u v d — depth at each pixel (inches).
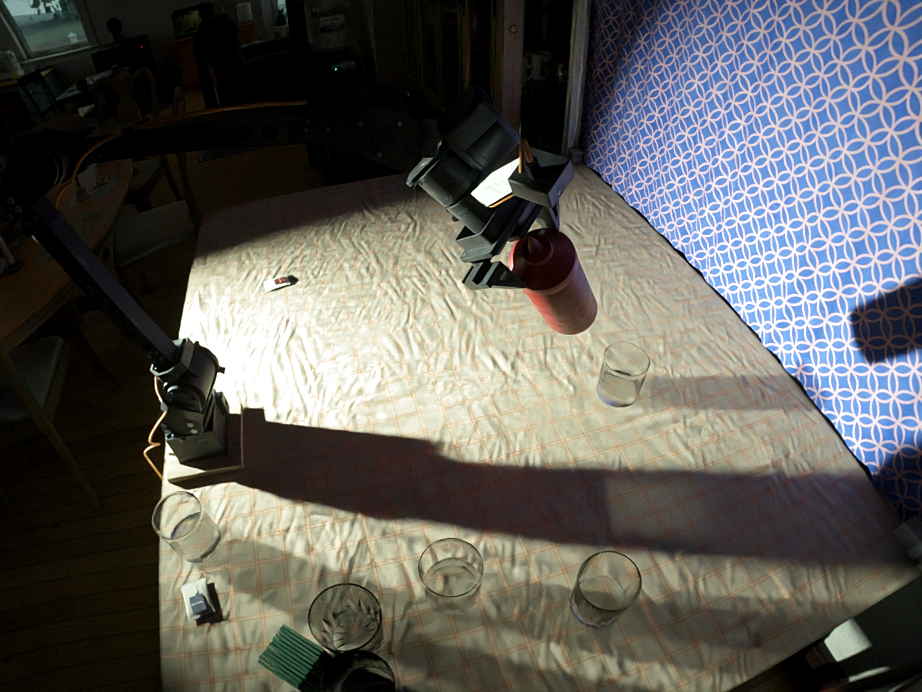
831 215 30.41
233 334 41.92
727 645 23.76
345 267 48.15
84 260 22.79
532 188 17.17
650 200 52.54
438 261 48.50
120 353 92.26
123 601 57.94
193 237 88.56
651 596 26.28
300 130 20.53
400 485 31.89
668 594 26.28
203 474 31.92
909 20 21.59
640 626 25.10
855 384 31.31
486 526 29.84
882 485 29.33
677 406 35.84
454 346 40.50
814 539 27.65
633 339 40.77
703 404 35.89
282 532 29.48
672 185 47.94
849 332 31.05
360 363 39.36
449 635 25.25
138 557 62.88
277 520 30.04
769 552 27.44
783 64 30.31
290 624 25.46
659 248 49.96
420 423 35.30
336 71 113.75
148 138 19.78
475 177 21.31
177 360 27.77
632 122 51.62
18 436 57.42
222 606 25.92
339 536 29.39
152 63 214.78
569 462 32.87
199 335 41.93
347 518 30.25
